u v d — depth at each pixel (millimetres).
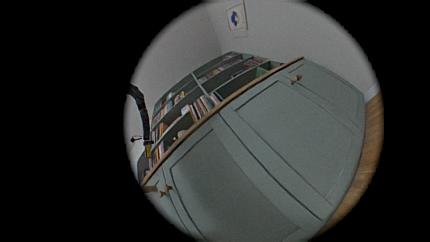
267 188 180
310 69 429
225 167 224
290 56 600
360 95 282
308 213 127
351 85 327
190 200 173
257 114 301
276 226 127
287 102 313
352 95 296
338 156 189
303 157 211
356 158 162
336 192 135
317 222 105
